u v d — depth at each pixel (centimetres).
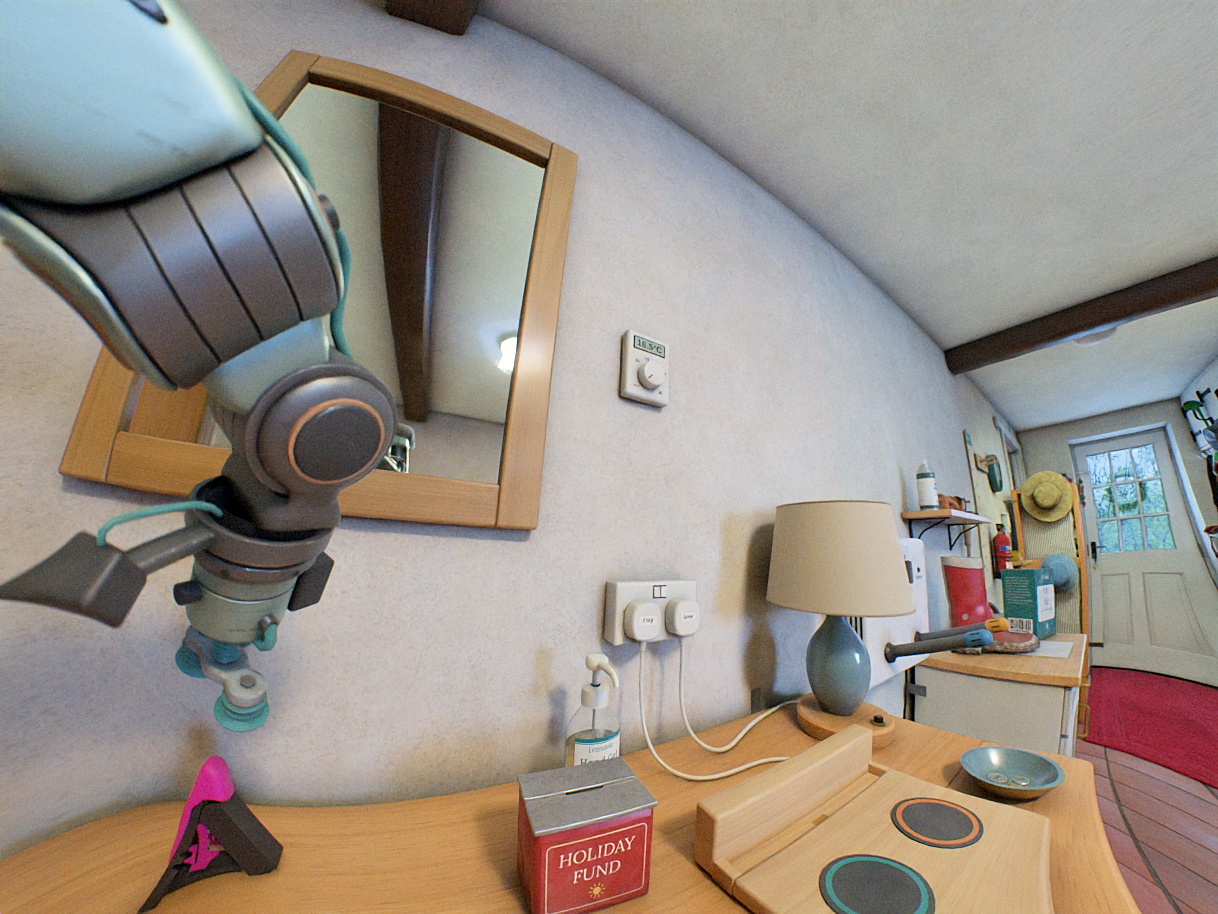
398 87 44.4
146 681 23.2
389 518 36.7
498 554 44.0
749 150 88.1
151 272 6.7
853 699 49.2
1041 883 16.7
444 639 39.1
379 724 34.1
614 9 57.9
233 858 17.4
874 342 118.8
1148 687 153.0
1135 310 96.8
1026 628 92.9
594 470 53.0
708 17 58.2
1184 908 64.3
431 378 42.4
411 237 43.8
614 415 56.6
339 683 33.1
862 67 62.6
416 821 29.1
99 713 20.5
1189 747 108.6
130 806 20.3
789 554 55.4
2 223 5.1
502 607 43.0
